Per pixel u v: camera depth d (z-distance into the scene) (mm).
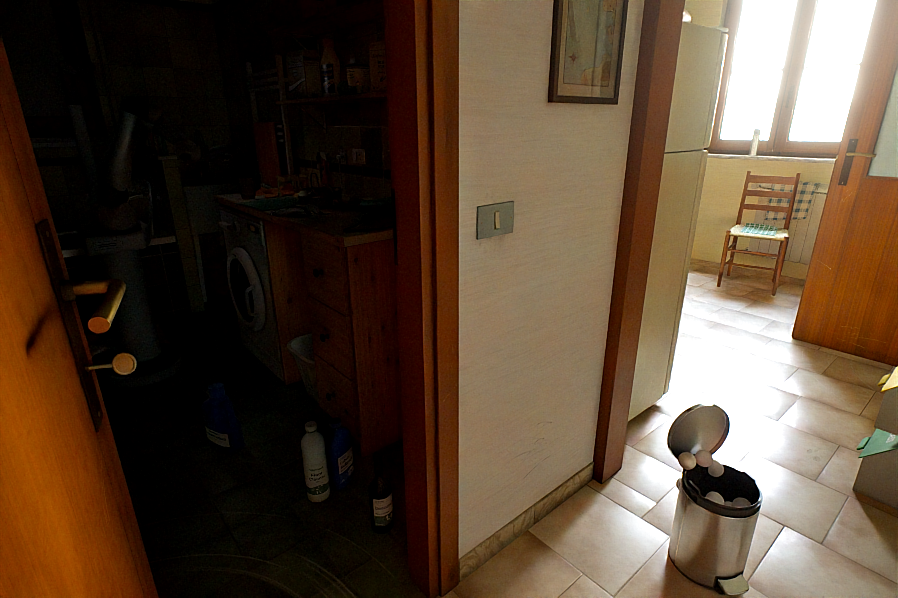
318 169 2971
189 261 3375
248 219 2353
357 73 2164
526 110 1137
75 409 506
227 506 1727
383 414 1986
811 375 2594
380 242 1766
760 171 4219
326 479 1737
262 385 2520
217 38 3742
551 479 1658
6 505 332
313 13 2343
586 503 1733
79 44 3321
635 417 2234
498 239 1186
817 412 2265
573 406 1629
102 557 510
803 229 3975
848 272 2727
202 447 2041
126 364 572
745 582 1392
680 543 1448
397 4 919
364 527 1634
